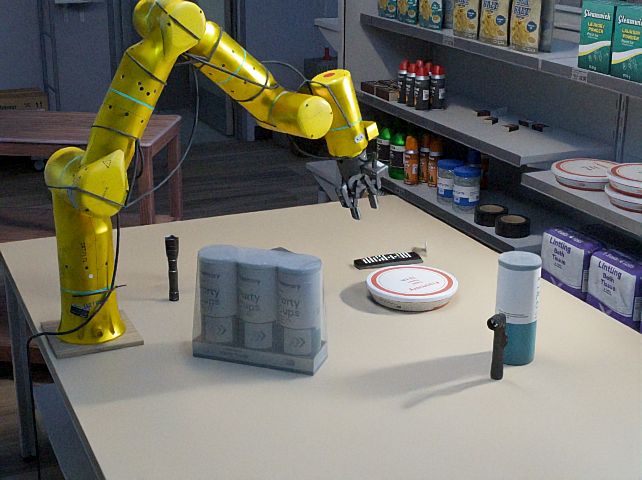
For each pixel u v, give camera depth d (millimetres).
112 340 2387
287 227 3207
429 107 3945
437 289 2608
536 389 2199
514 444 1984
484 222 3556
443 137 4399
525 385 2216
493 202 3825
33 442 3224
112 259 2372
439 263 2916
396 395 2169
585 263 3086
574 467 1908
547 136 3518
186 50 2255
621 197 2881
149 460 1920
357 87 4344
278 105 2484
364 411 2103
